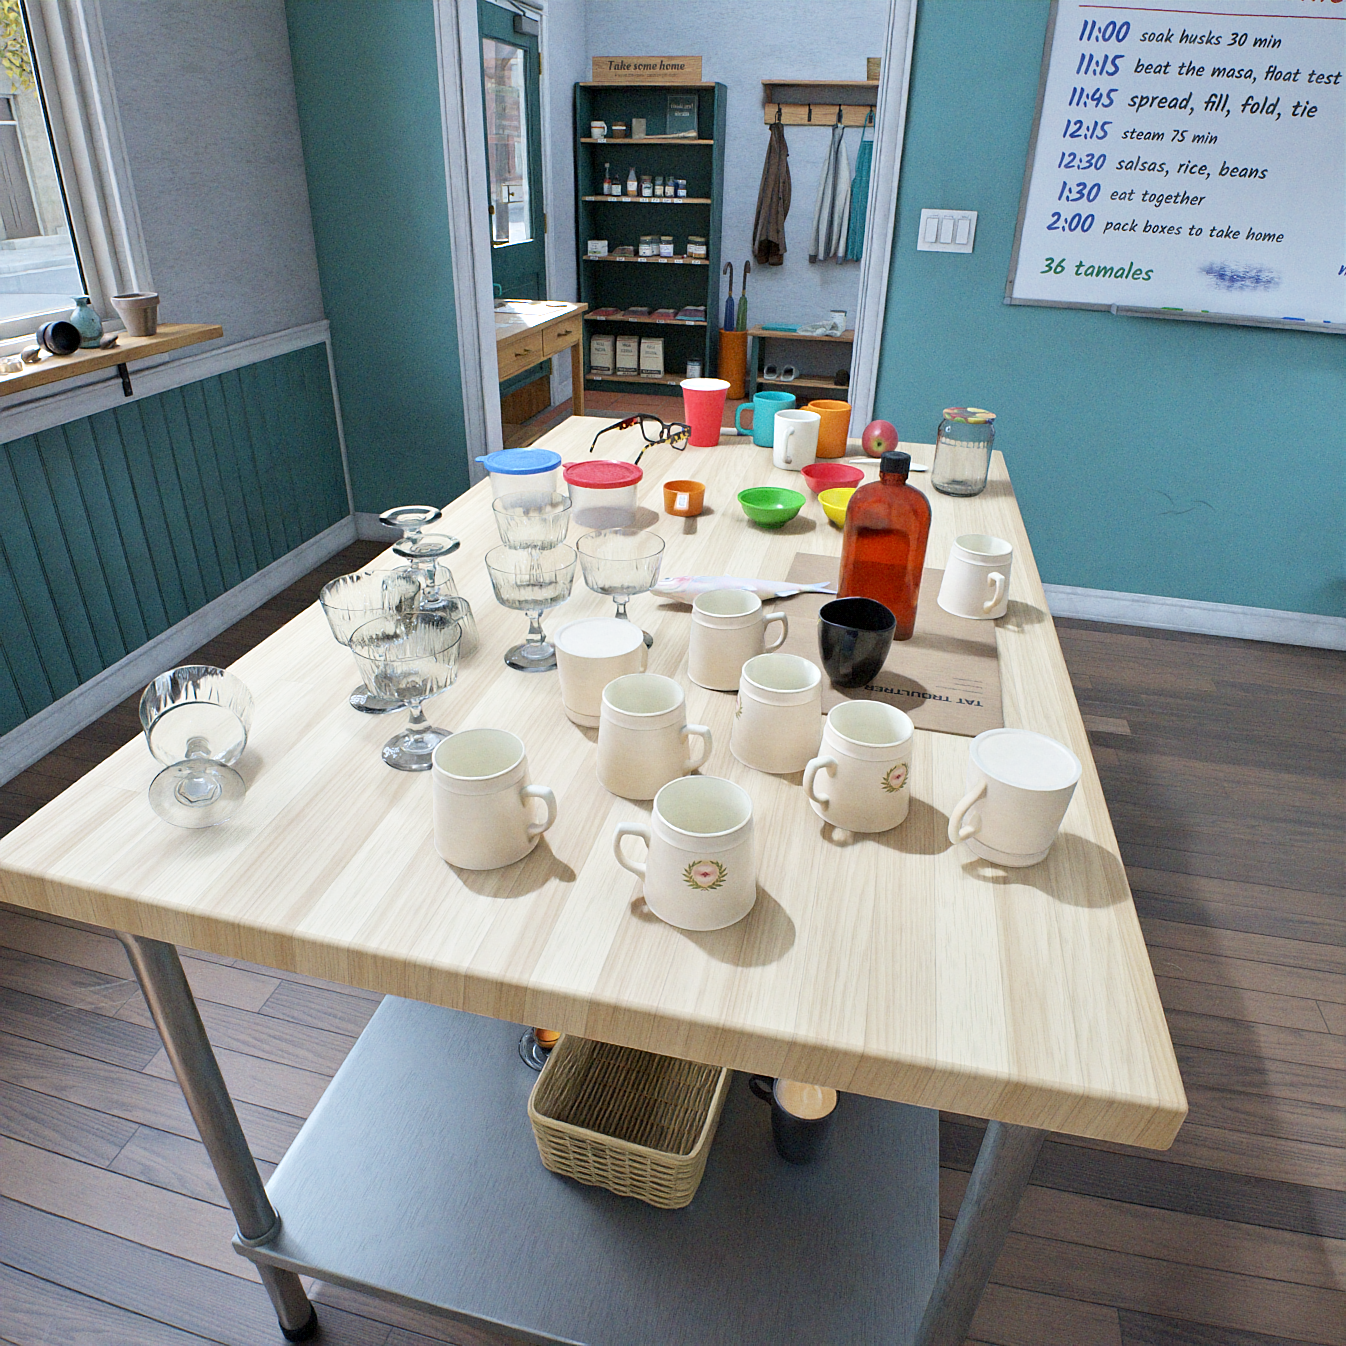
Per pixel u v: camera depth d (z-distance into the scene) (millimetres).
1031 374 2831
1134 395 2788
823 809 775
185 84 2466
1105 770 2348
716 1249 1044
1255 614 2998
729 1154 1151
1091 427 2862
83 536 2353
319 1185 1098
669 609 1136
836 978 626
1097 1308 1209
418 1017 1328
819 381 5761
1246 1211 1326
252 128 2758
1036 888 707
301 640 1046
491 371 3295
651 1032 610
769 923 671
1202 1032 1622
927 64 2508
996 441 2951
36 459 2180
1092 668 2832
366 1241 1040
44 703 2298
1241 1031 1623
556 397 5684
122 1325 1159
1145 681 2766
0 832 2038
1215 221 2510
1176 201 2511
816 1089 1119
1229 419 2755
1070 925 672
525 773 712
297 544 3288
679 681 980
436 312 3174
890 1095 587
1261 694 2709
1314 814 2193
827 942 655
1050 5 2362
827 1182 1119
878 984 621
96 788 793
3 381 1866
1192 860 2040
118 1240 1259
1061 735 900
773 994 613
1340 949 1799
